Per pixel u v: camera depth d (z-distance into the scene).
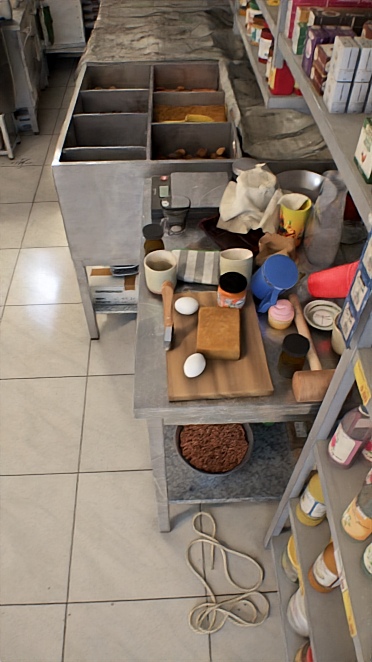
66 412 1.947
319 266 1.263
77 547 1.598
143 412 0.984
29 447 1.842
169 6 2.936
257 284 1.131
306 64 1.009
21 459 1.808
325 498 0.935
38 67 3.634
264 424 1.633
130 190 1.605
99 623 1.447
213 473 1.533
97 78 2.132
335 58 0.842
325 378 0.949
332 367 1.045
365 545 0.854
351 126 0.855
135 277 2.083
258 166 1.408
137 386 1.010
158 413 0.989
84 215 1.675
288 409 0.995
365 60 0.817
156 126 1.733
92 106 1.975
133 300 2.117
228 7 2.704
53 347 2.170
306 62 1.008
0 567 1.551
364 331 0.727
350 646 1.014
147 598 1.496
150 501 1.706
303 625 1.223
